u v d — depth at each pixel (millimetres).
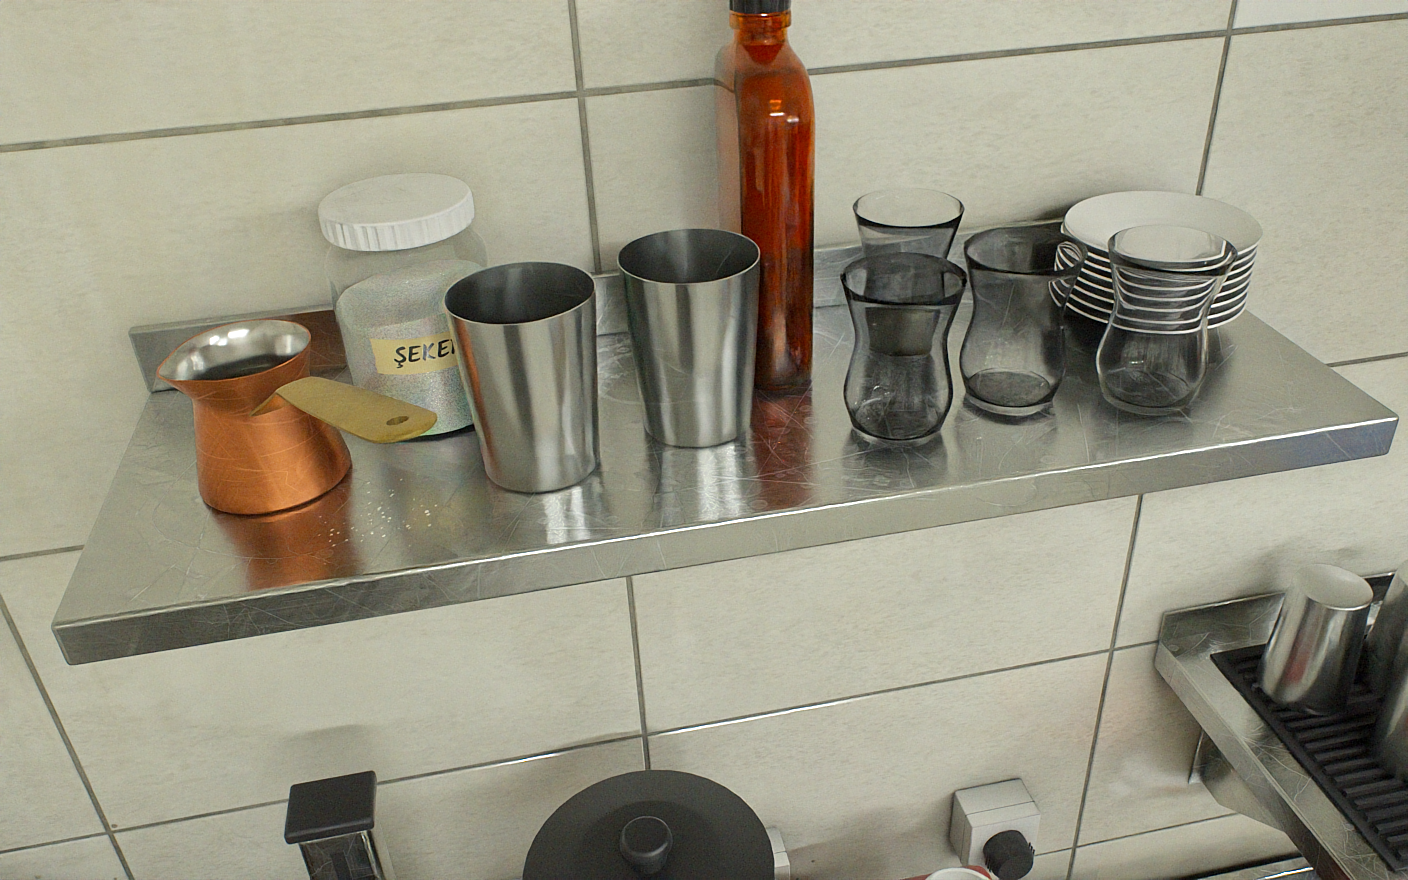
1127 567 927
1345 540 961
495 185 661
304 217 648
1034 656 956
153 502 575
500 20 616
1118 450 580
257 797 860
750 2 563
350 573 519
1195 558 935
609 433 614
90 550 542
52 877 859
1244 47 713
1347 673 867
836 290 731
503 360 522
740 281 552
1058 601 928
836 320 719
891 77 676
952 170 715
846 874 1053
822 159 694
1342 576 866
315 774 860
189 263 648
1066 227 696
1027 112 705
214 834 870
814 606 877
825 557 854
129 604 506
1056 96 704
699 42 643
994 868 987
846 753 969
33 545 717
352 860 705
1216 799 1065
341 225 561
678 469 581
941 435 599
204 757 830
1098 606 941
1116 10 684
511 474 563
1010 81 693
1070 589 924
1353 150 767
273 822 876
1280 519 932
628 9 627
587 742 901
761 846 735
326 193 644
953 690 956
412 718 852
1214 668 942
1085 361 661
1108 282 695
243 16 589
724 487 566
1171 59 707
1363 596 846
